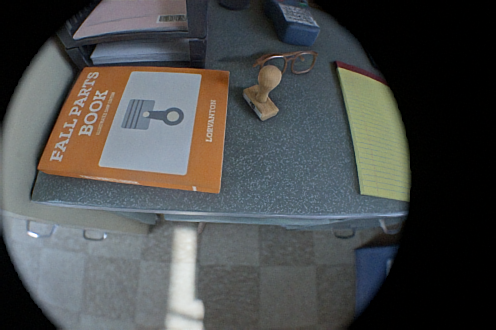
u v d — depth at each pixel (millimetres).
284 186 254
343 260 885
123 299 838
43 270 871
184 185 233
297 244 919
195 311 823
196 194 251
